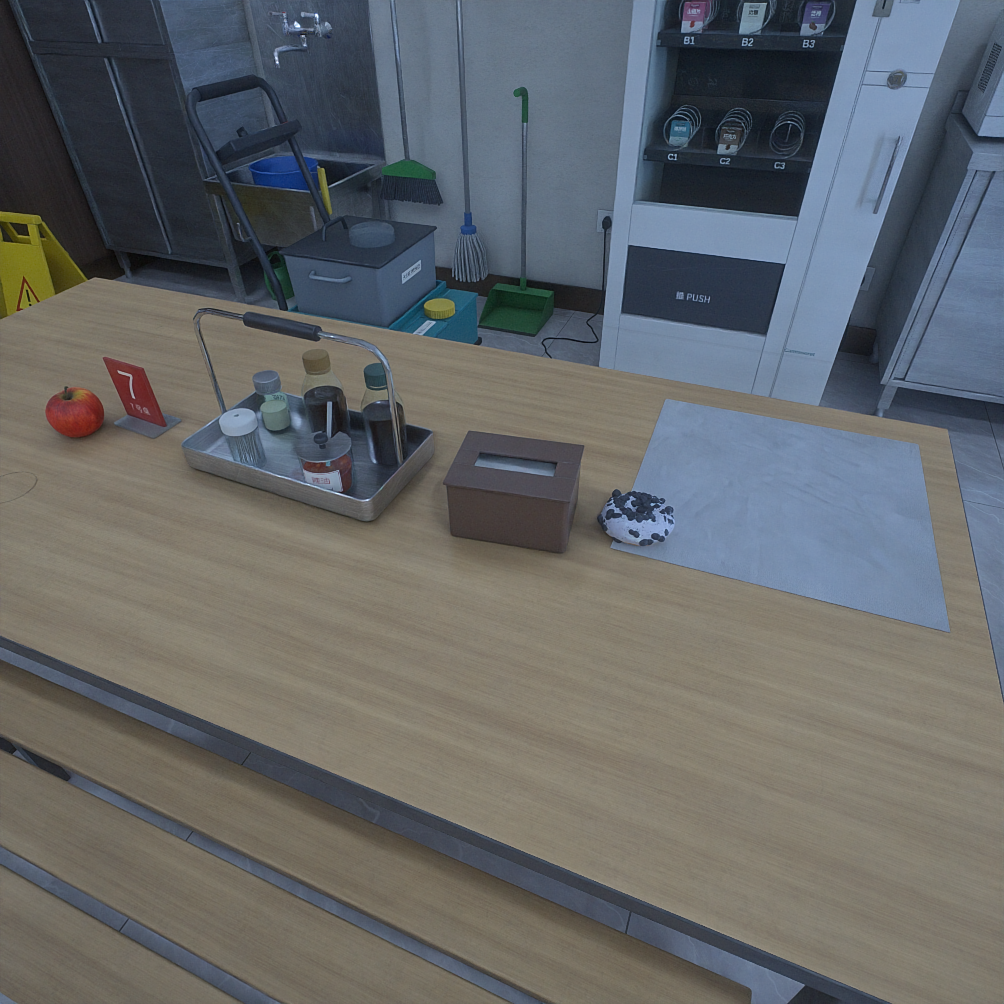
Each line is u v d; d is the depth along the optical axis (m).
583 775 0.543
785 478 0.839
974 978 0.434
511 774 0.544
